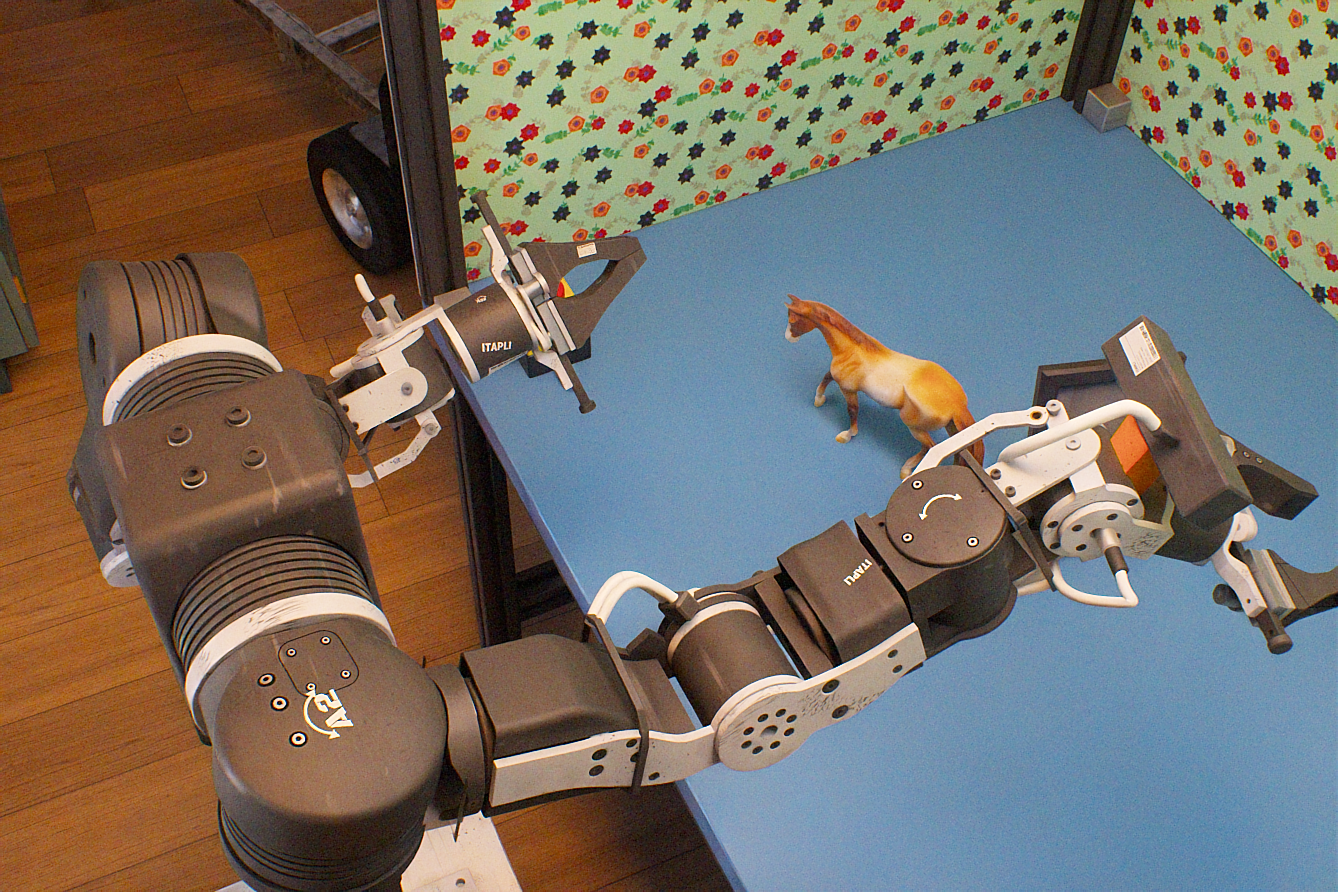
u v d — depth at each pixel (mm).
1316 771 1234
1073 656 1300
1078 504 803
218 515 735
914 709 1261
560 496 1397
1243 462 916
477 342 1074
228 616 725
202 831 1953
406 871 1427
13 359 2482
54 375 2462
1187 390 803
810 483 1416
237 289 876
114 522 998
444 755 750
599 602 789
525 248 1089
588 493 1400
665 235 1636
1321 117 1510
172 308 857
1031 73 1766
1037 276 1610
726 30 1504
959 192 1697
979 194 1695
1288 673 1295
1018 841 1186
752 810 1197
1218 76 1621
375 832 679
